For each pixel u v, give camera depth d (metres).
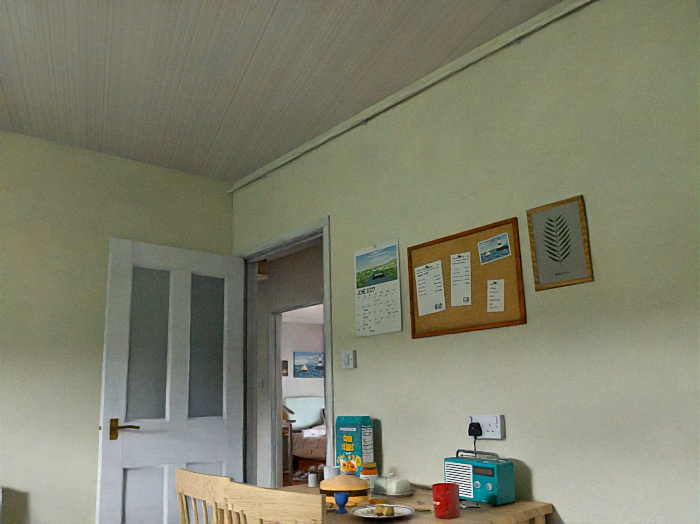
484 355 2.253
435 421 2.394
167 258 3.345
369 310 2.763
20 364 2.903
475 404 2.256
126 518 2.941
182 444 3.205
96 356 3.157
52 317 3.045
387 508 1.774
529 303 2.132
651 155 1.855
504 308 2.202
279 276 5.942
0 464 2.761
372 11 2.213
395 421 2.561
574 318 1.992
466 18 2.267
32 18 2.165
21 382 2.891
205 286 3.497
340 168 3.073
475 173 2.394
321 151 3.219
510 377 2.154
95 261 3.247
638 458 1.771
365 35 2.362
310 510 1.482
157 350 3.222
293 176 3.397
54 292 3.074
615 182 1.938
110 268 3.111
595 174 1.996
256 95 2.807
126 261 3.176
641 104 1.898
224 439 3.383
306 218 3.248
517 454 2.091
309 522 1.478
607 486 1.832
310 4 2.163
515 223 2.203
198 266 3.472
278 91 2.777
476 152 2.403
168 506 3.087
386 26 2.307
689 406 1.680
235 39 2.361
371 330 2.735
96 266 3.245
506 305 2.197
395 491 2.191
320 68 2.593
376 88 2.776
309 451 9.353
